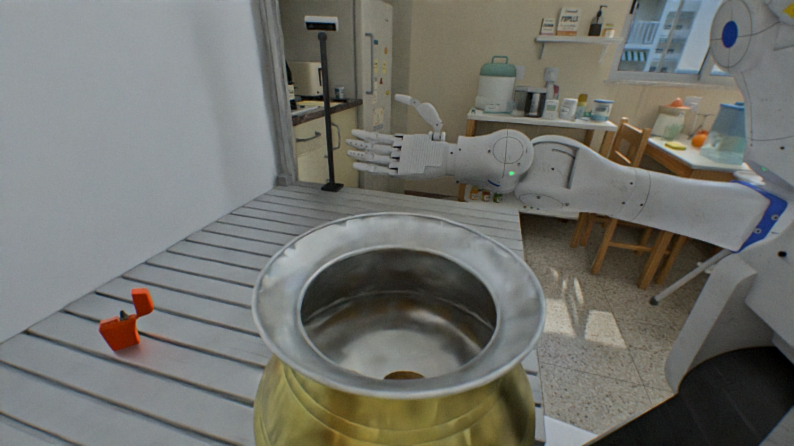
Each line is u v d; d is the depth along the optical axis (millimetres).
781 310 306
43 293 554
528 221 2588
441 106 2525
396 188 2939
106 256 645
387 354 491
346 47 1814
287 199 1056
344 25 1767
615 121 2258
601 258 1913
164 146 729
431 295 488
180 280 668
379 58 2053
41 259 545
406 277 456
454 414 241
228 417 422
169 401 438
